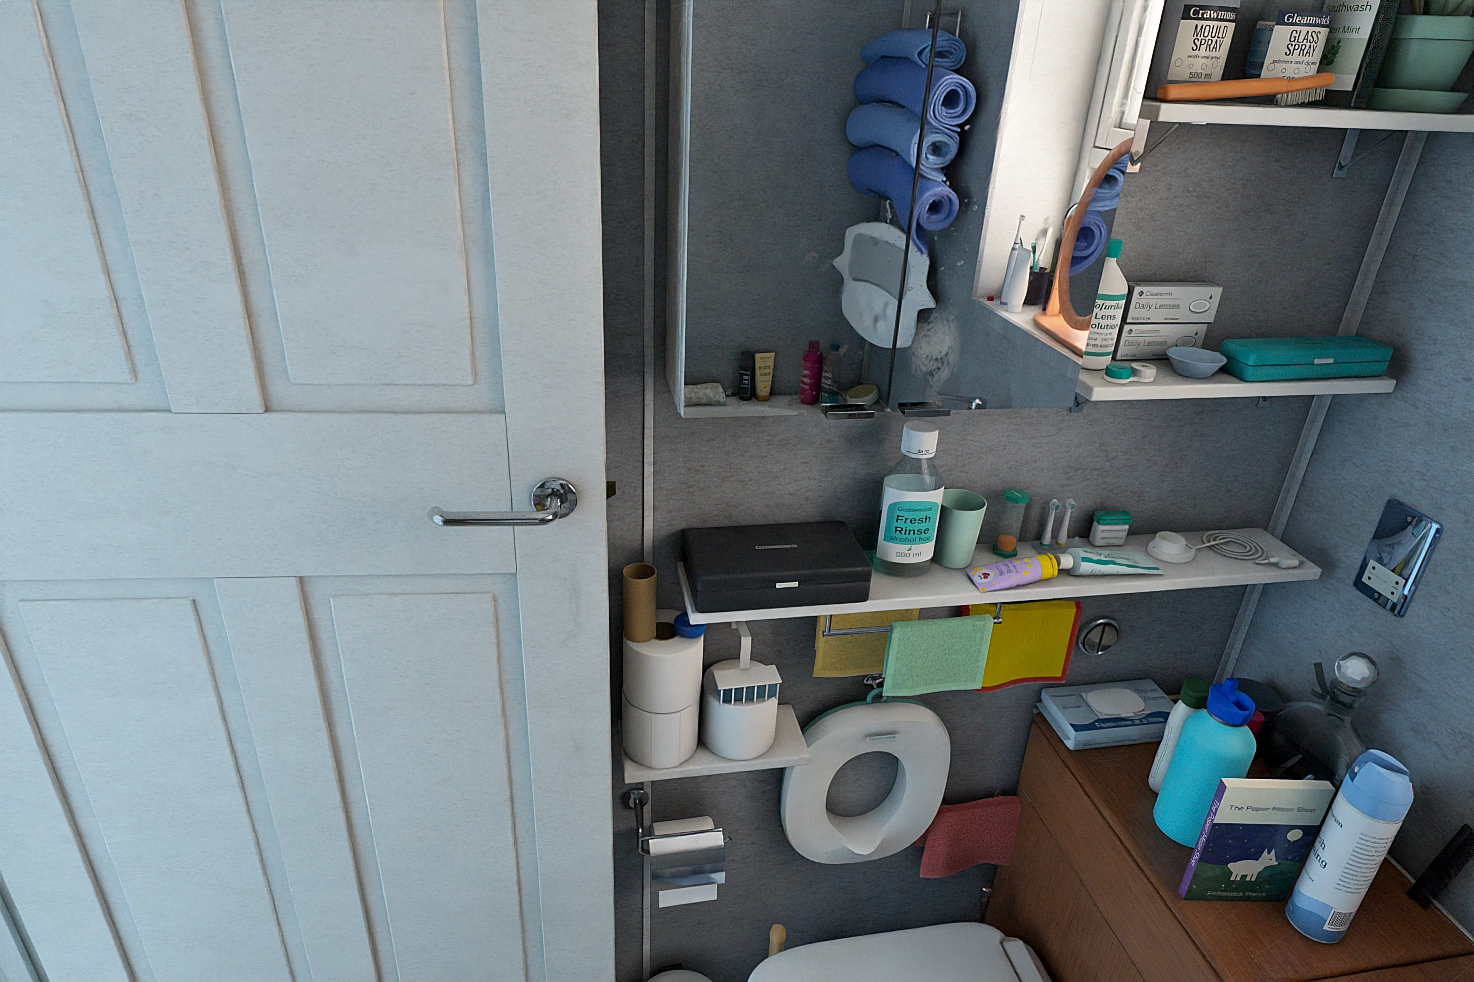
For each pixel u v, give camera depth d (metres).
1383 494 1.237
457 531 1.020
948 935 1.485
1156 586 1.259
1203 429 1.314
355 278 0.889
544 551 1.042
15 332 0.880
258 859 1.216
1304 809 1.101
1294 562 1.298
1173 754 1.251
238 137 0.826
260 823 1.193
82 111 0.805
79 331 0.886
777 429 1.186
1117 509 1.351
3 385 0.906
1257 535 1.391
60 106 0.799
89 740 1.102
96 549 0.987
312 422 0.946
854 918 1.664
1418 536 1.183
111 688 1.072
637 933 1.573
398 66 0.810
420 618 1.071
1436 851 1.184
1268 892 1.166
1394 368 1.213
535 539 1.034
